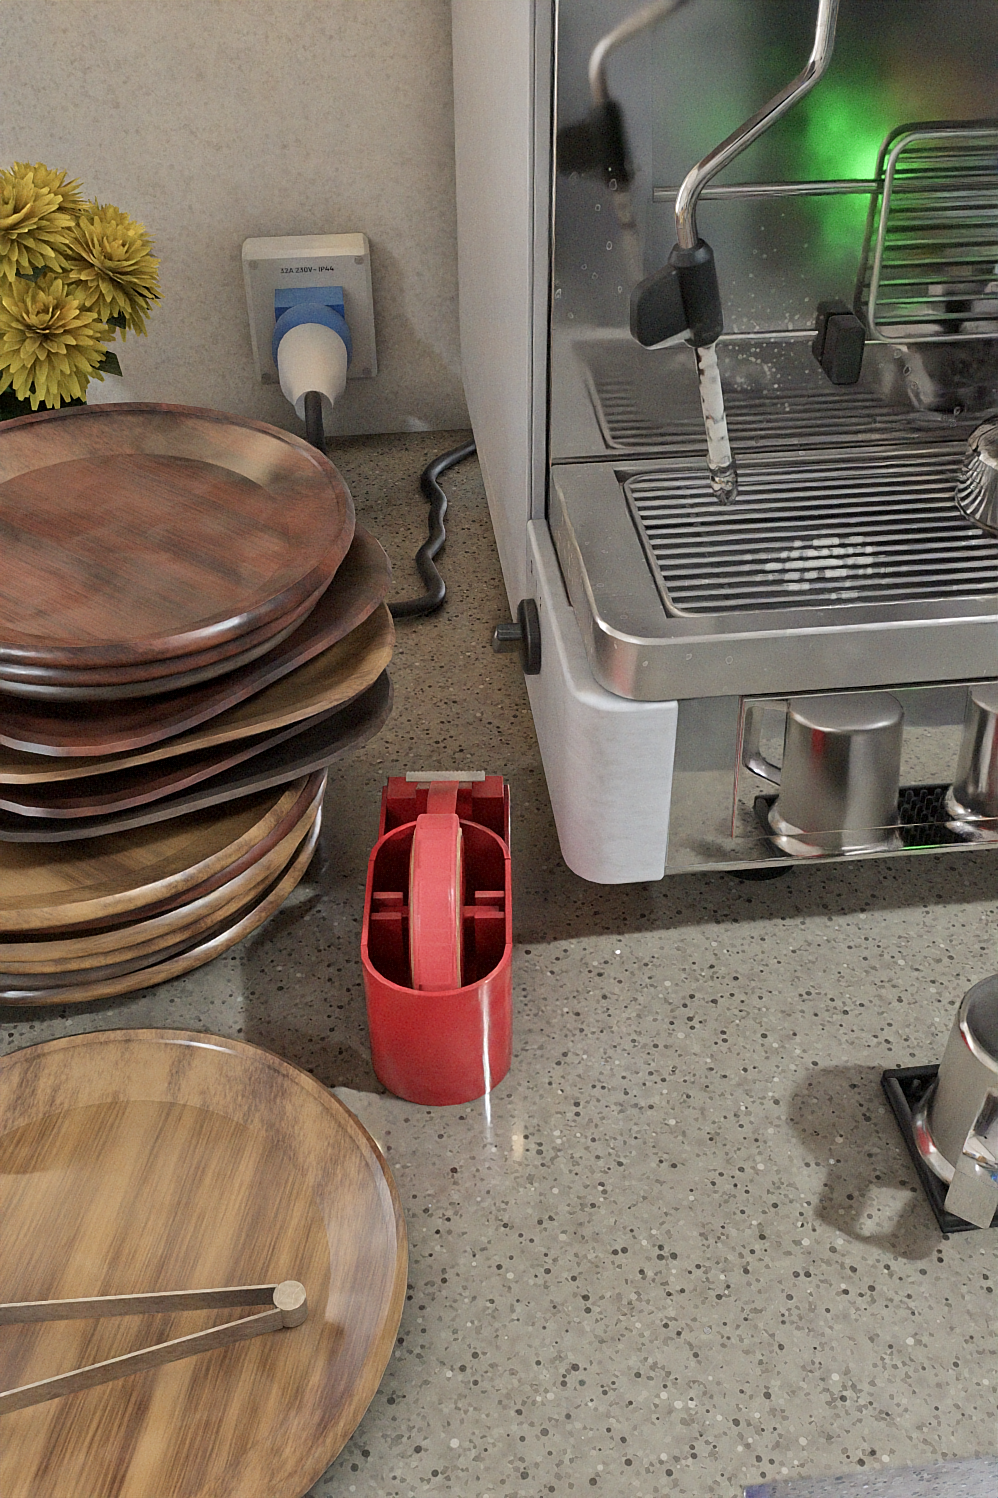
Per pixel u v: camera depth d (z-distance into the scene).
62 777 0.609
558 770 0.675
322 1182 0.601
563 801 0.666
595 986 0.700
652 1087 0.653
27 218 0.828
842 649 0.603
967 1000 0.585
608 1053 0.668
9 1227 0.588
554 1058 0.666
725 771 0.648
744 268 0.661
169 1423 0.525
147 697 0.646
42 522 0.690
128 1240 0.583
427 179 1.038
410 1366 0.551
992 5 0.603
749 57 0.604
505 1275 0.581
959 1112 0.586
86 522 0.692
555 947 0.720
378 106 1.004
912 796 0.664
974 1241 0.592
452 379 1.135
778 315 0.677
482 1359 0.553
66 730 0.614
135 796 0.631
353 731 0.691
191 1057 0.645
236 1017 0.685
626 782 0.634
